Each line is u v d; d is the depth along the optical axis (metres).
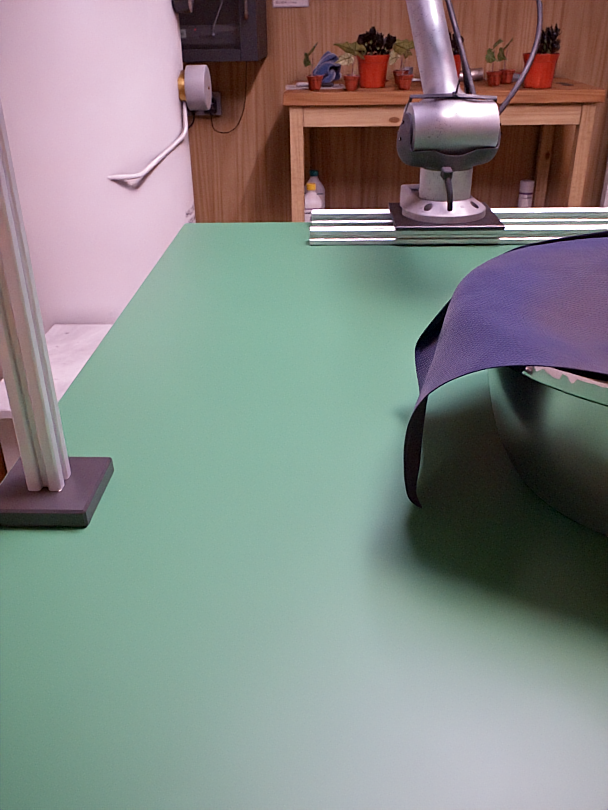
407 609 0.361
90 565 0.394
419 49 0.946
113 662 0.335
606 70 2.904
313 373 0.602
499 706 0.310
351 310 0.730
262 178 3.167
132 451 0.498
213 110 2.989
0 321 0.388
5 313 0.389
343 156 3.107
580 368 0.332
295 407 0.550
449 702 0.312
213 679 0.325
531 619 0.354
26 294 0.386
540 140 2.995
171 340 0.669
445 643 0.341
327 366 0.614
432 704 0.311
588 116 2.482
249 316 0.720
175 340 0.669
